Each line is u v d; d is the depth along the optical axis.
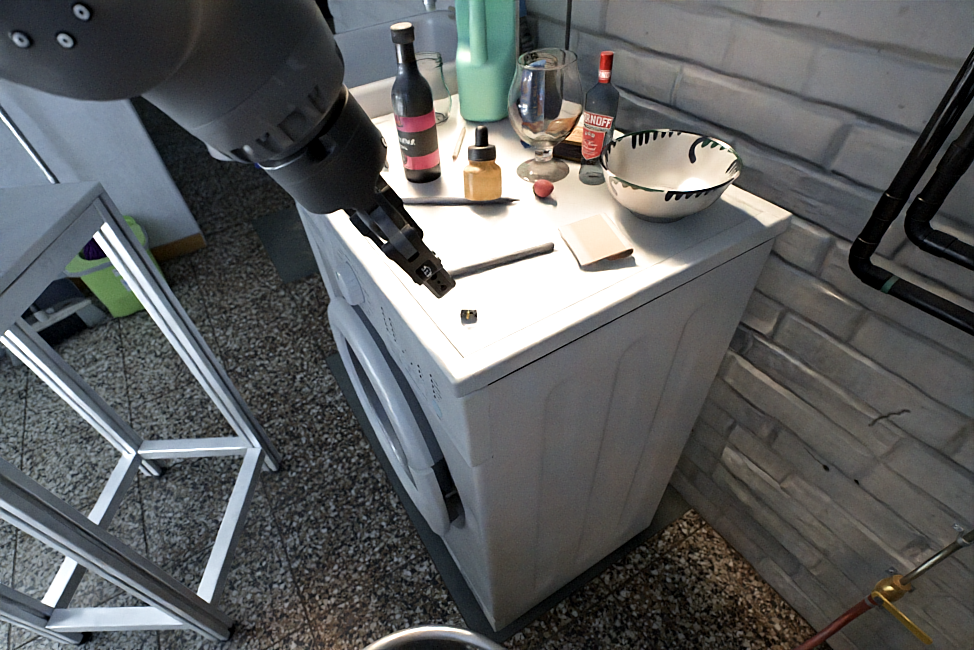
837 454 0.809
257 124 0.265
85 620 1.031
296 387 1.614
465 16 0.773
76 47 0.188
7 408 1.646
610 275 0.536
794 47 0.619
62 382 1.103
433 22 1.203
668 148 0.628
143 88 0.214
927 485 0.705
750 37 0.664
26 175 1.768
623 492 0.916
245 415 1.233
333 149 0.302
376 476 1.368
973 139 0.475
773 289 0.791
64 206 0.744
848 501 0.833
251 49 0.239
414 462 0.710
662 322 0.582
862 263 0.611
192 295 1.994
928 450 0.687
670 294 0.551
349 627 1.111
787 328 0.799
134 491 1.392
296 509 1.317
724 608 1.081
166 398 1.624
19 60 0.190
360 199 0.329
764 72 0.664
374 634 1.097
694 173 0.618
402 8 1.476
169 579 0.913
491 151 0.616
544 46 1.016
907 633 0.842
